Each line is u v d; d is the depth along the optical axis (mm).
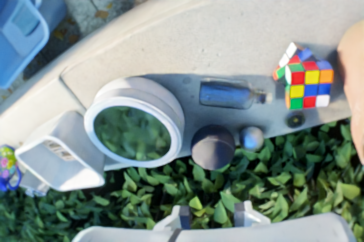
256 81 316
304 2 221
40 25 826
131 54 310
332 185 457
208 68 312
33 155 450
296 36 256
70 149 350
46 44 910
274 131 380
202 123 388
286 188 565
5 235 847
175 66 317
